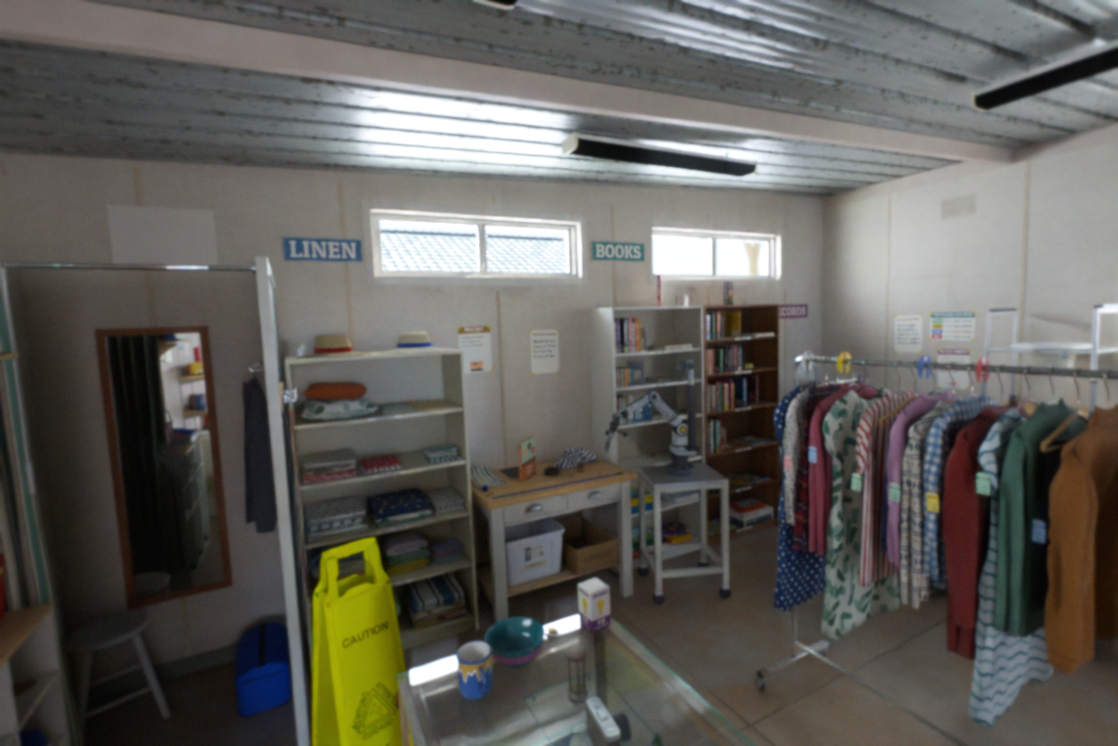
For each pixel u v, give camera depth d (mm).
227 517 2746
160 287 2553
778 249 4541
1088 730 2137
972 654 1652
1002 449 1554
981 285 3715
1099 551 1557
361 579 2026
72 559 2465
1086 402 3267
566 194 3543
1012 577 1511
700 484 3142
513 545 3016
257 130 2226
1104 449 1444
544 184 3463
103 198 2433
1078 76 2009
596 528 3499
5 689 1371
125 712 2440
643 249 3855
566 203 3548
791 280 4625
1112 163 3086
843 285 4639
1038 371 1597
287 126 2210
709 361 3868
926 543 1725
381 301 3034
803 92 2254
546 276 3562
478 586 3364
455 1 1444
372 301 3011
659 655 2713
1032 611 1553
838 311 4700
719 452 3972
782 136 2520
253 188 2705
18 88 1725
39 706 1628
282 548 1982
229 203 2661
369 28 1534
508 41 1656
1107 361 3168
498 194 3320
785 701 2358
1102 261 3155
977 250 3721
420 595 2974
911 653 2656
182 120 2072
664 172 3436
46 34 1281
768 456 4332
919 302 4090
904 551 1773
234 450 2741
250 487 2590
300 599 2899
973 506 1589
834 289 4718
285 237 2778
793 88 2199
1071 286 3289
